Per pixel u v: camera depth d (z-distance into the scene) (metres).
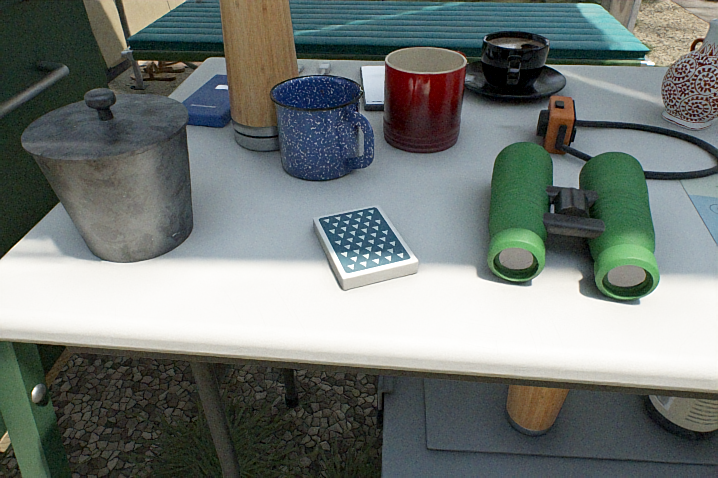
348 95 0.556
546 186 0.446
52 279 0.422
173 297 0.403
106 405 1.209
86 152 0.370
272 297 0.402
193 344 0.382
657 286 0.407
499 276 0.409
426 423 0.759
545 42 0.707
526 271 0.406
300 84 0.559
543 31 1.937
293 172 0.543
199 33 1.980
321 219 0.463
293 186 0.534
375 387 1.241
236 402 1.188
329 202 0.509
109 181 0.382
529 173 0.447
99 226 0.410
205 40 1.910
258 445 1.094
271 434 1.145
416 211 0.495
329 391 1.233
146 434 1.148
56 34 0.658
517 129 0.635
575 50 1.806
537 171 0.452
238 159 0.582
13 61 0.589
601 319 0.379
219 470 1.063
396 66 0.599
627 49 1.779
